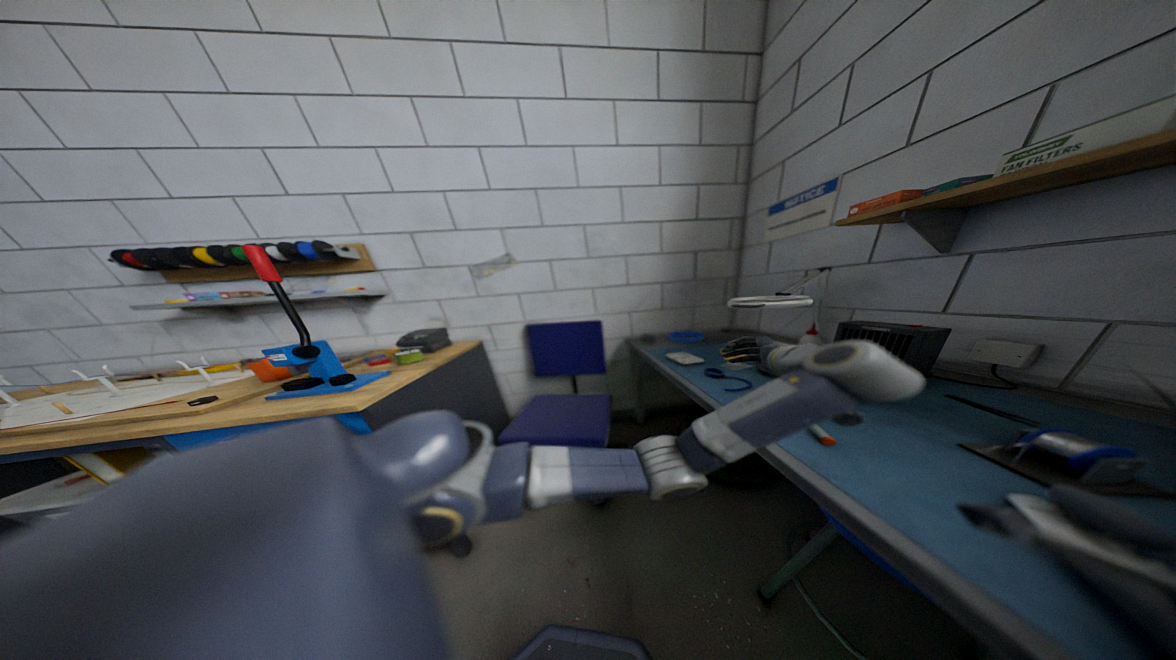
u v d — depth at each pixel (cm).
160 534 10.5
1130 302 40.3
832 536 47.2
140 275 93.3
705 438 28.0
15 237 84.3
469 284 112.1
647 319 132.6
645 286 125.0
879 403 47.7
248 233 93.2
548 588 69.2
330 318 109.1
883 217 56.7
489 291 114.6
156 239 89.9
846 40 69.4
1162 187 36.8
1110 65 38.6
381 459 18.3
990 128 49.9
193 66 75.3
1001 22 46.7
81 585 8.6
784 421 24.9
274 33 75.4
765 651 54.4
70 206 83.3
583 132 96.2
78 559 9.6
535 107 91.1
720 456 27.3
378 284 106.6
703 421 30.9
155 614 7.6
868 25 64.5
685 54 91.4
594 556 76.7
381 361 83.4
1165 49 35.2
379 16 76.9
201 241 92.4
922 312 64.8
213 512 11.5
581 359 118.1
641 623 60.5
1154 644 16.0
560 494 25.2
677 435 135.5
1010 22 46.2
